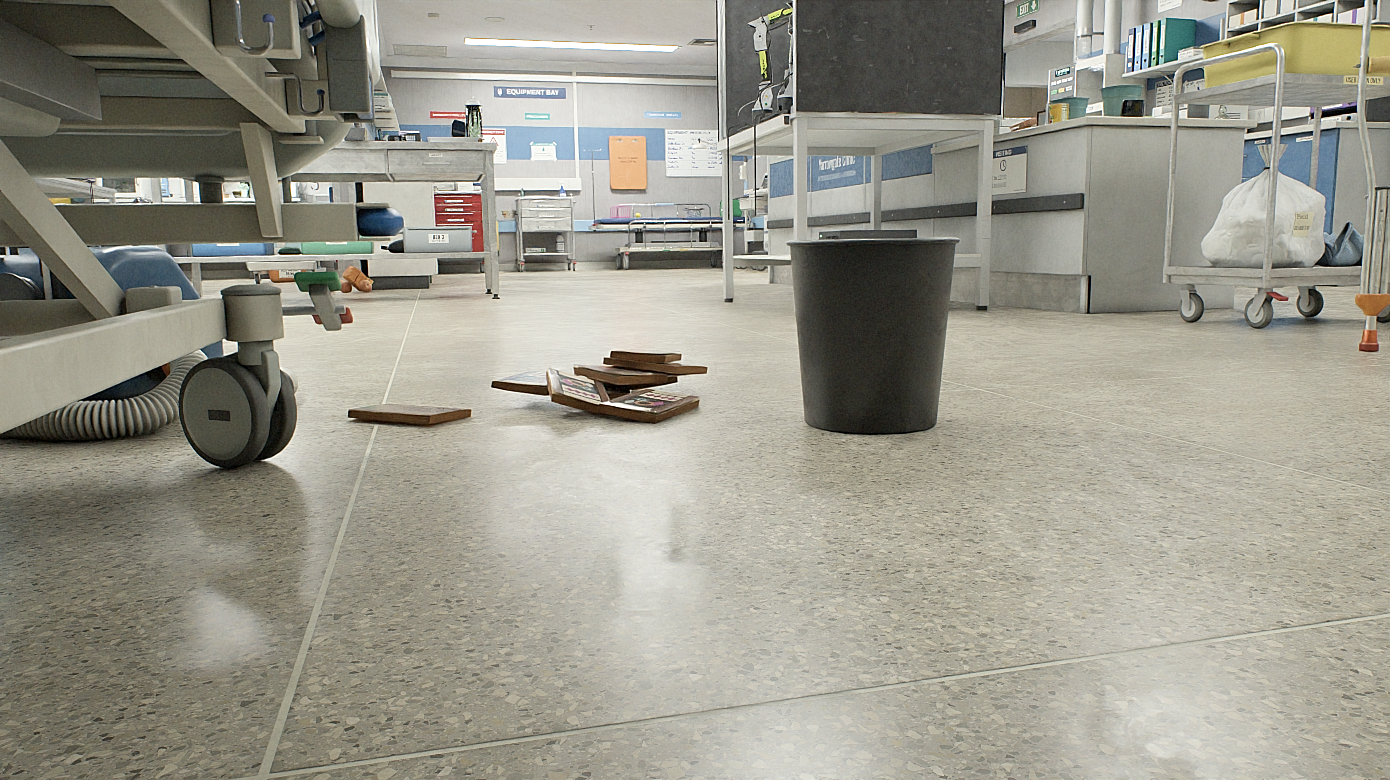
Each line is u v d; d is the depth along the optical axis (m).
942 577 0.829
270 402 1.283
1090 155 3.651
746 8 4.784
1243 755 0.536
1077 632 0.708
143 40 0.867
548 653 0.687
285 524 1.024
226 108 1.378
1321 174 5.390
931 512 1.028
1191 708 0.591
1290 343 2.591
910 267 1.397
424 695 0.625
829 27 3.688
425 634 0.724
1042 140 3.901
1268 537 0.924
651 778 0.523
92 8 0.853
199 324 1.107
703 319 3.781
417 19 9.790
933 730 0.569
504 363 2.434
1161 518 0.992
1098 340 2.750
